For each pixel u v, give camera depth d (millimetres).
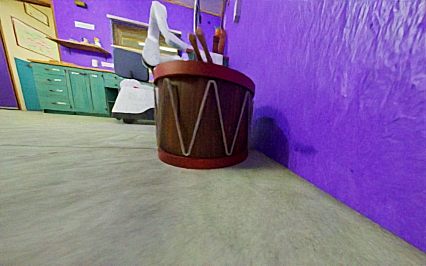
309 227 107
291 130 246
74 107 1739
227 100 213
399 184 104
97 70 1705
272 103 325
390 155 110
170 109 209
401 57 106
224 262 76
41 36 2236
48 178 150
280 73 293
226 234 95
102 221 97
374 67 124
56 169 173
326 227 109
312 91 199
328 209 133
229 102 215
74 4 1822
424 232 90
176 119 200
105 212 107
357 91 138
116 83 1798
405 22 104
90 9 1875
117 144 340
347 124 146
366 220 118
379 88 120
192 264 73
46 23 2296
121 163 214
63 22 1833
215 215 114
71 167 184
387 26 116
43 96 1634
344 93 151
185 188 154
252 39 508
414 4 100
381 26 120
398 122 106
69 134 420
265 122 360
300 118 223
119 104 941
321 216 122
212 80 187
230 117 222
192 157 218
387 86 114
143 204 120
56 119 921
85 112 1818
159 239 87
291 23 260
